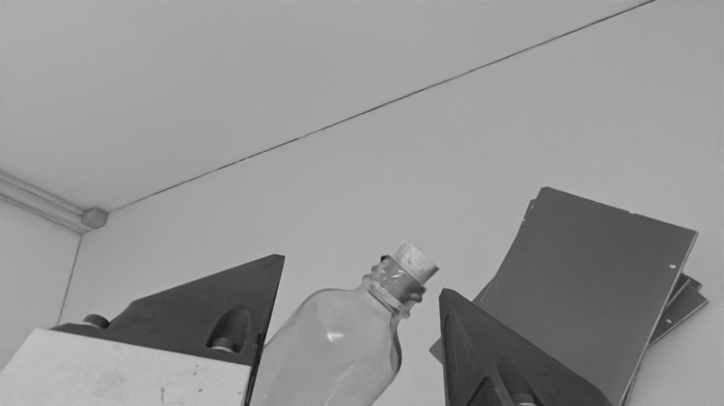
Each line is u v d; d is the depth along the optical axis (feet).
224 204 2.313
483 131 1.811
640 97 1.585
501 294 1.241
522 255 1.263
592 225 1.214
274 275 0.464
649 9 1.719
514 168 1.681
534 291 1.206
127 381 0.283
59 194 2.571
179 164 2.405
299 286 1.882
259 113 2.119
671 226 1.126
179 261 2.276
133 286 2.350
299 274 1.908
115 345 0.300
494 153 1.746
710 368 1.184
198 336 0.336
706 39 1.570
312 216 2.016
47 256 2.547
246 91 1.999
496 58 1.924
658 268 1.098
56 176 2.430
